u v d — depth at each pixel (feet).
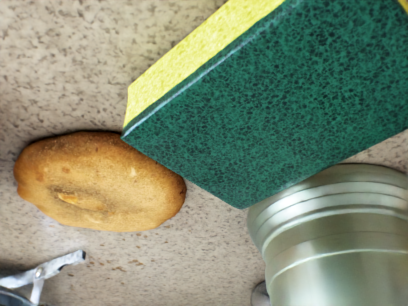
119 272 1.113
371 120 0.507
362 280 0.653
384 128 0.518
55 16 0.520
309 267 0.697
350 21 0.408
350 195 0.724
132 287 1.192
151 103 0.516
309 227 0.731
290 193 0.759
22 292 1.218
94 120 0.664
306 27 0.414
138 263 1.070
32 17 0.521
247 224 0.871
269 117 0.505
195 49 0.505
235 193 0.622
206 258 1.050
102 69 0.585
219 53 0.454
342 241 0.690
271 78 0.461
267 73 0.456
